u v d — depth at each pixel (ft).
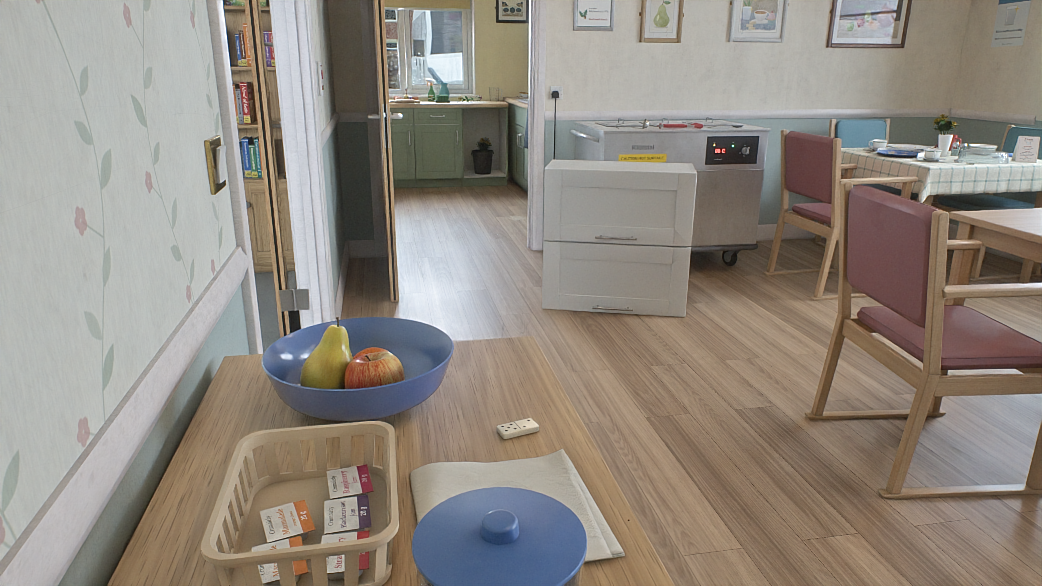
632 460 7.906
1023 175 13.166
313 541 2.169
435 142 23.946
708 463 7.860
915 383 7.099
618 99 15.934
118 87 2.480
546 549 1.411
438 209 21.002
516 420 2.931
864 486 7.463
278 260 10.293
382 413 2.745
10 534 1.647
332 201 12.433
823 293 13.663
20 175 1.779
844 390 9.637
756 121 16.733
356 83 14.761
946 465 7.868
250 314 4.417
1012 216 8.797
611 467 7.766
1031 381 6.965
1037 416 8.979
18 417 1.708
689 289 13.836
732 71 16.251
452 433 2.825
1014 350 7.089
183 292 3.125
